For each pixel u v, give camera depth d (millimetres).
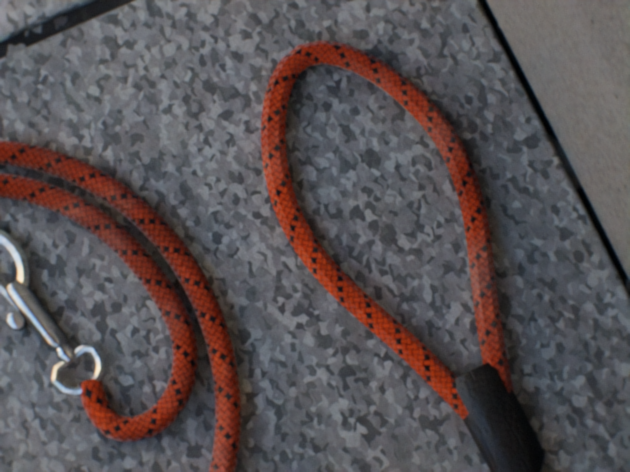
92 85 696
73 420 661
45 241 679
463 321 671
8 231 680
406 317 671
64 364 662
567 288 674
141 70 697
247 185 685
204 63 698
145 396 663
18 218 682
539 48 660
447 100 694
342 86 695
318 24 702
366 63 688
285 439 659
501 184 685
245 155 688
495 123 691
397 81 686
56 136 690
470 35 701
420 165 687
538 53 664
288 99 688
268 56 699
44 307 669
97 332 670
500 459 646
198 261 677
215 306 664
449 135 680
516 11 669
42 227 681
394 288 674
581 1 583
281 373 666
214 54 699
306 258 669
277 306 672
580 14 591
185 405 658
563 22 614
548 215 681
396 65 697
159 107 693
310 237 671
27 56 699
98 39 701
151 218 672
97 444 659
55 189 676
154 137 690
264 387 664
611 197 651
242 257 677
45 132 691
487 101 693
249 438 659
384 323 661
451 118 692
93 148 689
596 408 662
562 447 658
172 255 669
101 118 692
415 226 680
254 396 663
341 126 691
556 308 672
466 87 695
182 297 673
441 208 682
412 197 683
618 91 587
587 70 611
